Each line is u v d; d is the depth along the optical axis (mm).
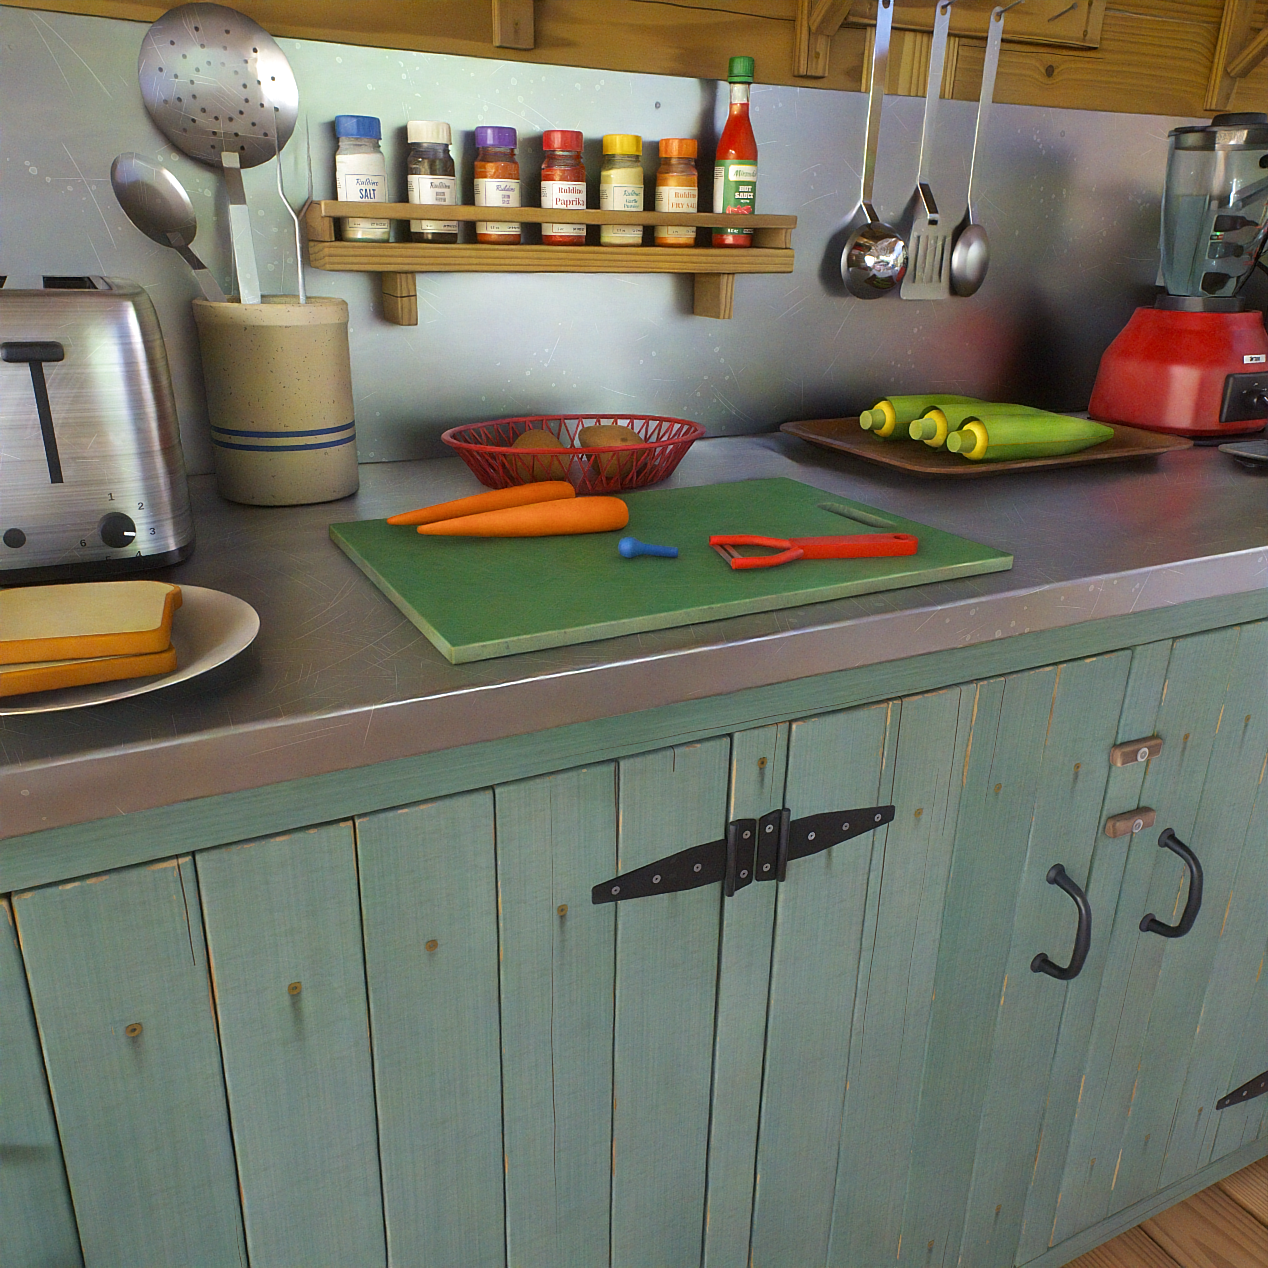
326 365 936
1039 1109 1082
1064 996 1043
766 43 1205
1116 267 1533
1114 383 1412
